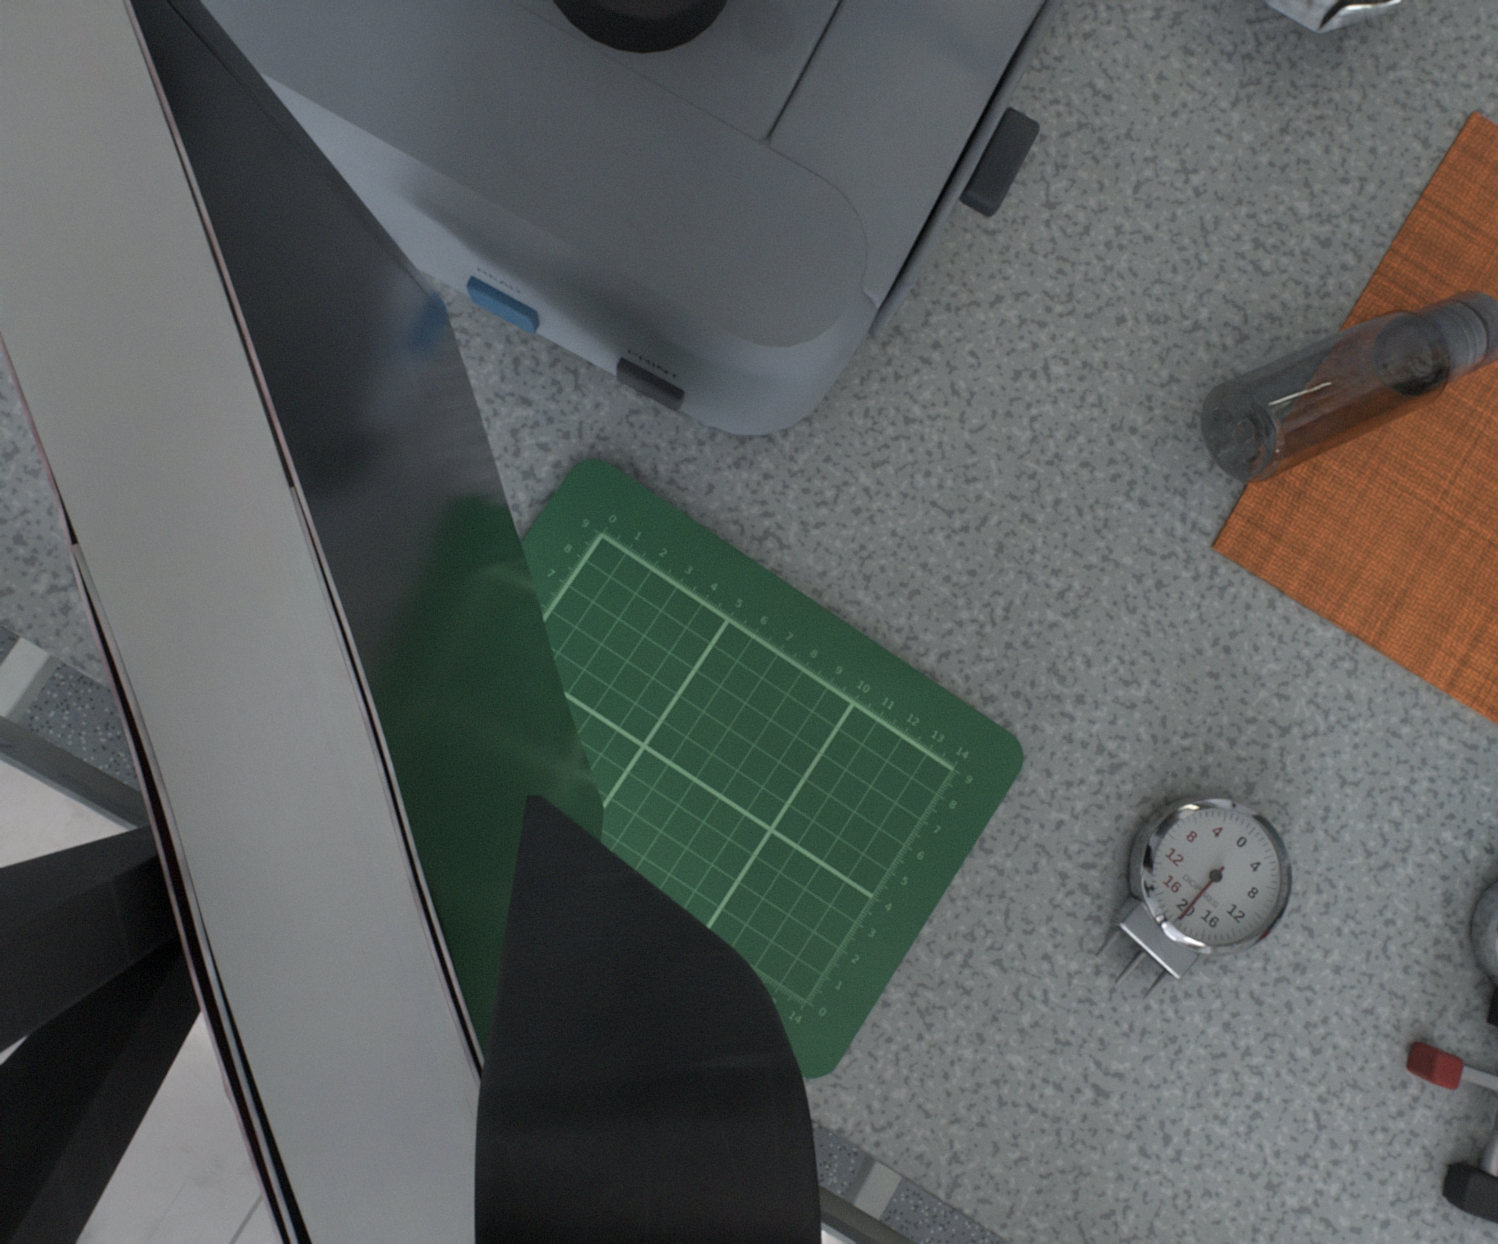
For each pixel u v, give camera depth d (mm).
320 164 185
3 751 365
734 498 405
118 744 1238
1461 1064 403
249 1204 362
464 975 123
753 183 325
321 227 168
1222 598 421
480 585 218
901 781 403
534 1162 68
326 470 127
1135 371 422
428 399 224
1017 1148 403
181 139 111
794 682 401
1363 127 435
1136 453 421
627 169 321
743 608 401
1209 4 432
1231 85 431
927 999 403
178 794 116
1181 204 427
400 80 317
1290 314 429
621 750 394
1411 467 429
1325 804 420
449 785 143
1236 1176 410
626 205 321
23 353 111
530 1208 68
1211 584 421
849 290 326
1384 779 423
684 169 323
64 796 363
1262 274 429
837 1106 398
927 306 416
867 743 402
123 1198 359
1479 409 432
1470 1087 420
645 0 310
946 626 410
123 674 114
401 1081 120
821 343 325
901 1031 401
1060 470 418
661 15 312
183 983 125
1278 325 428
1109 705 415
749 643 400
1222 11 432
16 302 111
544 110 320
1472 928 420
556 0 320
